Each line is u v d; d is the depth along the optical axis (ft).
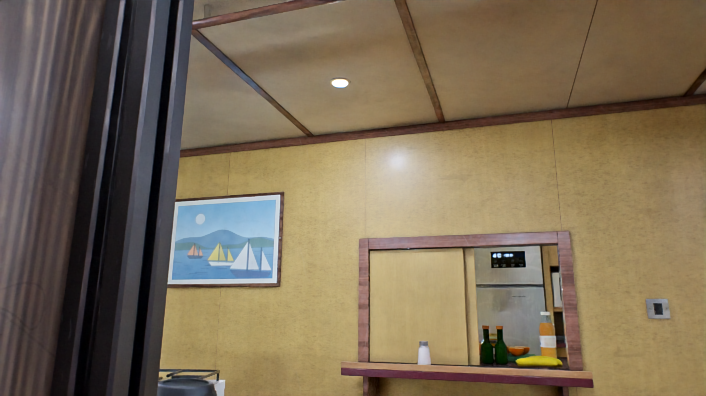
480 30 5.269
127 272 0.646
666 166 6.697
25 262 0.609
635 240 6.609
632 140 6.904
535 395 6.559
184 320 8.465
